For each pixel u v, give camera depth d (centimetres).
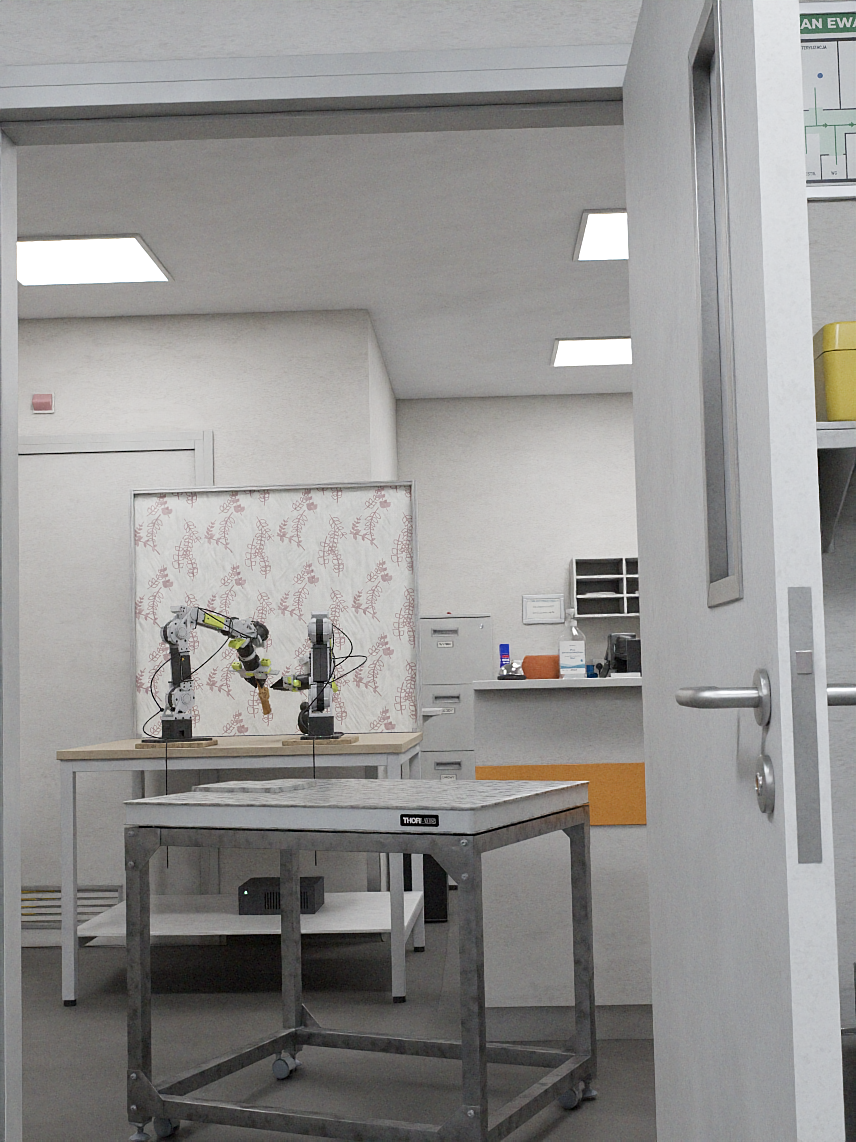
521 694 442.7
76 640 619.1
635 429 240.3
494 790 358.3
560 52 248.9
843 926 239.6
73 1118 369.8
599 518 821.0
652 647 224.3
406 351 707.7
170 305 610.9
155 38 252.4
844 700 134.2
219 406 623.5
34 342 627.6
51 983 538.3
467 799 334.1
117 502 622.3
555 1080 351.8
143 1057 347.1
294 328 624.6
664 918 217.9
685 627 187.4
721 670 160.0
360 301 611.8
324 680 514.2
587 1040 374.4
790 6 132.6
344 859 609.9
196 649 600.4
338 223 506.3
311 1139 348.4
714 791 167.1
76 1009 494.2
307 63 250.1
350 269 563.6
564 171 459.4
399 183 466.9
